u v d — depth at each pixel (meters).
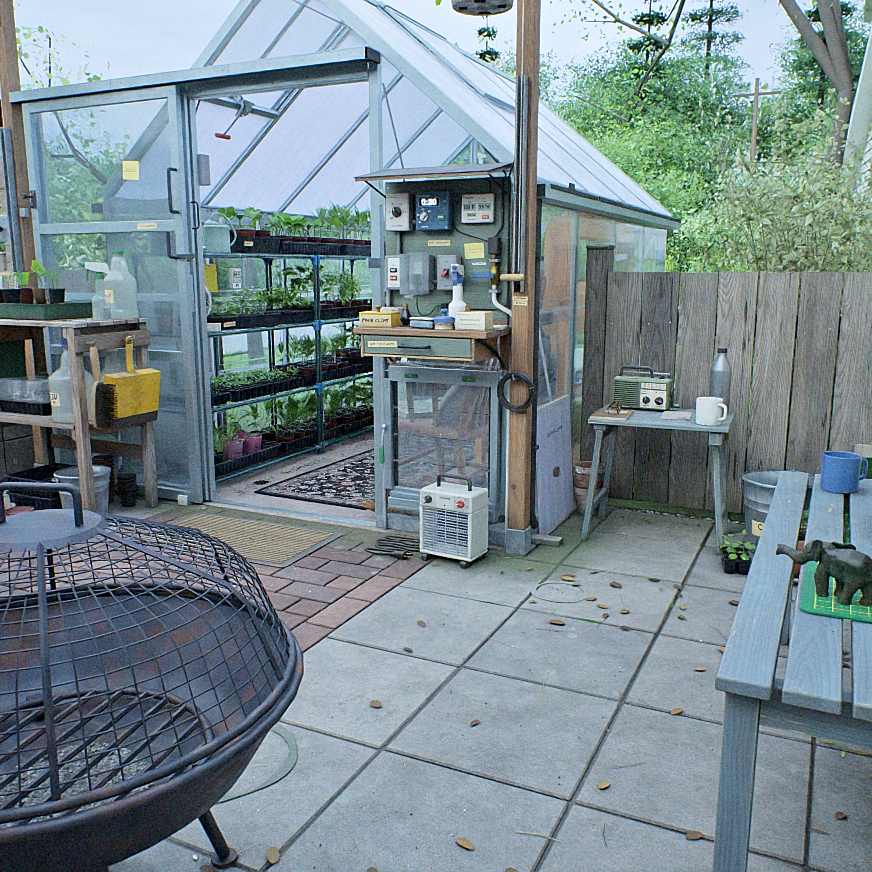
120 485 3.455
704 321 3.198
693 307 3.206
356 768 1.670
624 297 3.313
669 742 1.758
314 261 4.266
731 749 1.147
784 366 3.104
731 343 3.170
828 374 3.044
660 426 2.858
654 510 3.461
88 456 3.140
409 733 1.792
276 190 4.418
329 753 1.721
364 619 2.373
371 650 2.186
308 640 2.242
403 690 1.978
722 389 3.002
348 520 3.286
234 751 0.904
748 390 3.173
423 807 1.546
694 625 2.335
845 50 5.593
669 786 1.609
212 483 3.555
